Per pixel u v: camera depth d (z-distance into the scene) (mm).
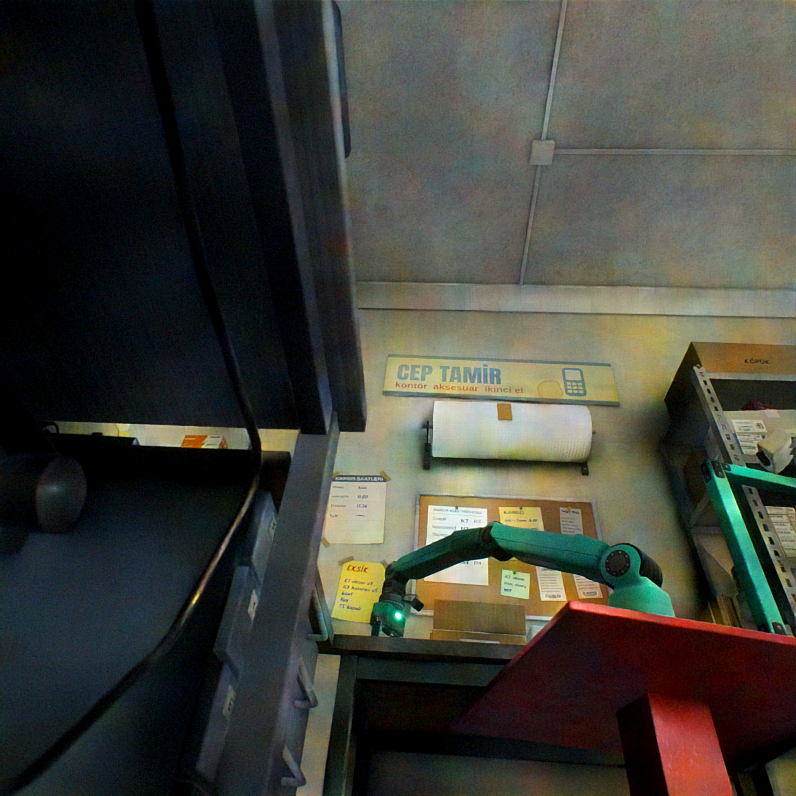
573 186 2537
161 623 649
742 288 2844
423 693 1363
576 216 2635
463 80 2265
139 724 580
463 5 2089
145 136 463
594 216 2630
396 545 2038
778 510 1667
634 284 2870
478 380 2577
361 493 2190
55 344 635
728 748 1058
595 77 2226
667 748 836
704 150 2380
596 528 2045
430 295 2961
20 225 530
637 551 1058
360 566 1986
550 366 2626
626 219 2629
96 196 504
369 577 1957
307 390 600
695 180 2481
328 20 405
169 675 611
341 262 535
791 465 1774
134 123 457
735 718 942
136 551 712
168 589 677
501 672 887
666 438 2236
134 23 407
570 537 1171
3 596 676
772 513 1660
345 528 2087
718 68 2176
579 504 2118
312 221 507
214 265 547
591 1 2054
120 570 695
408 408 2484
